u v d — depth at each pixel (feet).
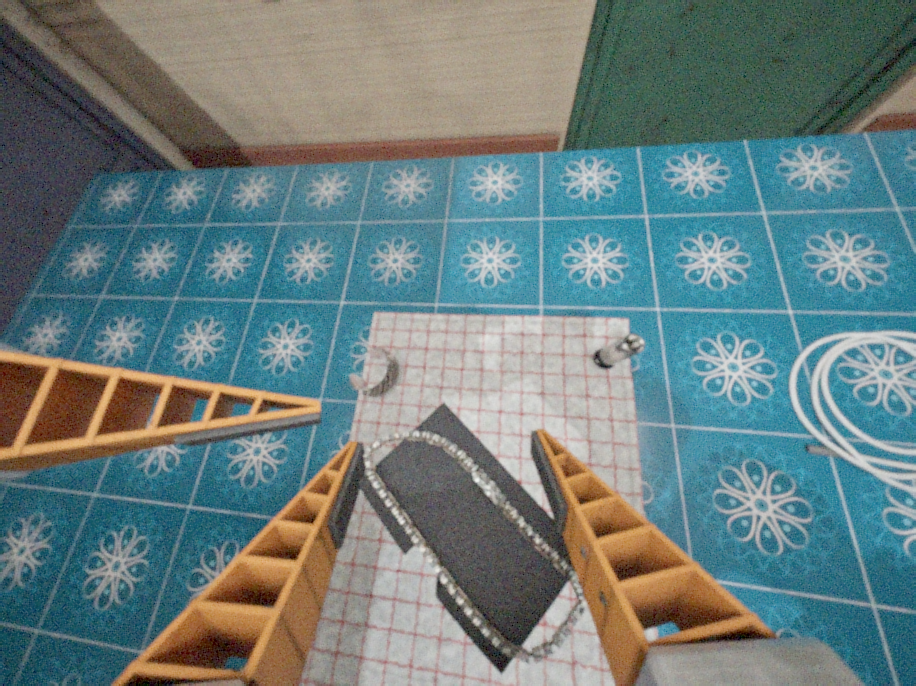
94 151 3.223
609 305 1.443
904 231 1.374
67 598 1.347
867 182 1.468
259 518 1.346
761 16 2.354
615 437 1.251
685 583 0.210
